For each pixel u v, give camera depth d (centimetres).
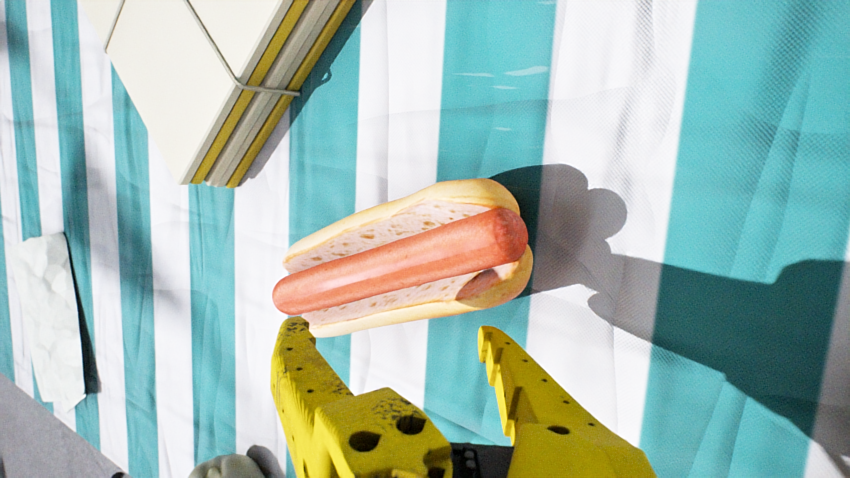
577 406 14.3
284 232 29.8
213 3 25.6
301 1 23.5
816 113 15.7
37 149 47.8
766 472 17.4
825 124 15.6
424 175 23.9
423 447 10.3
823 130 15.6
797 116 15.9
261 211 30.7
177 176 28.9
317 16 24.3
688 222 17.9
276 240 30.3
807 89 15.7
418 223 21.4
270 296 31.1
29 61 46.8
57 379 46.3
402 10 23.7
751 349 17.3
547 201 20.7
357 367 27.6
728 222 17.3
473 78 22.0
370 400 11.7
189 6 26.5
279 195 29.7
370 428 10.6
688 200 17.9
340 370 28.4
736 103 16.8
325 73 26.7
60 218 46.6
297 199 28.9
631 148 18.7
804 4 15.5
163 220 36.9
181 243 35.9
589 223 19.9
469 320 23.4
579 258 20.2
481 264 18.3
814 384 16.4
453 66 22.5
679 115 17.7
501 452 11.4
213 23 25.7
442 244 18.9
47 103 45.6
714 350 17.9
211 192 33.4
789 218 16.3
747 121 16.7
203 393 36.4
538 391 14.8
